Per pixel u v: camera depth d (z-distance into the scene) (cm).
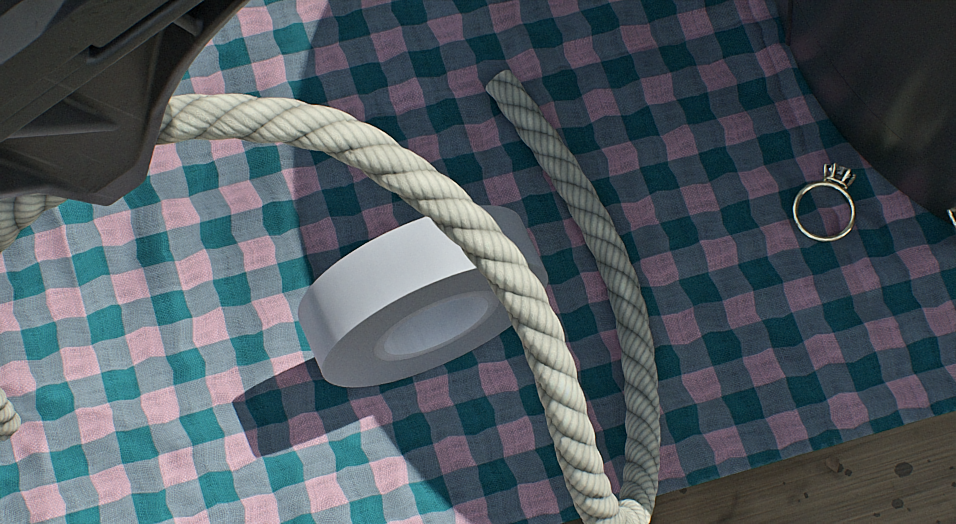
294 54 66.8
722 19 67.9
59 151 43.2
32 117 38.3
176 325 62.9
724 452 62.0
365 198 64.8
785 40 67.1
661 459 61.8
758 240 64.8
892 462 62.2
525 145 65.8
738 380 63.0
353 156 45.7
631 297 62.7
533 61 67.0
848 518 61.5
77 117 41.6
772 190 65.5
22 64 35.7
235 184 64.8
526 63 67.0
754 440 62.2
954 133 58.7
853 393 62.9
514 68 66.9
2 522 60.2
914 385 63.1
